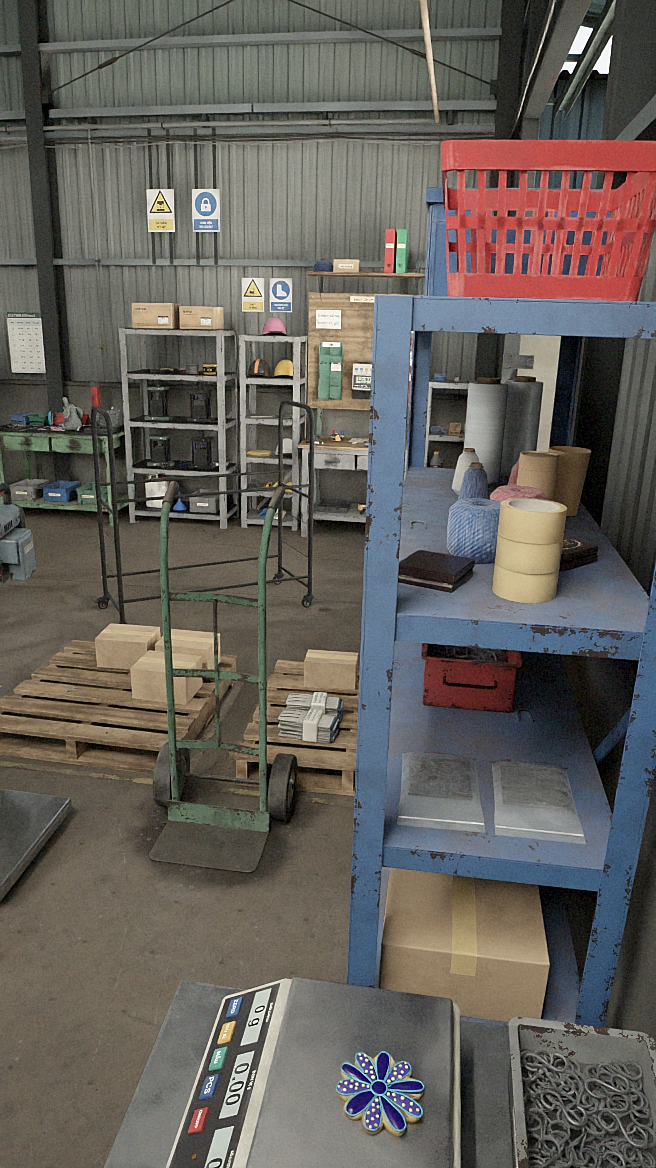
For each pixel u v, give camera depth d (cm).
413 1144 82.5
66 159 654.0
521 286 105.9
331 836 274.4
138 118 636.2
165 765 278.1
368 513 107.5
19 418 686.2
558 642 109.7
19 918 232.6
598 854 123.9
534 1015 137.3
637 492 195.1
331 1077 89.9
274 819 278.7
